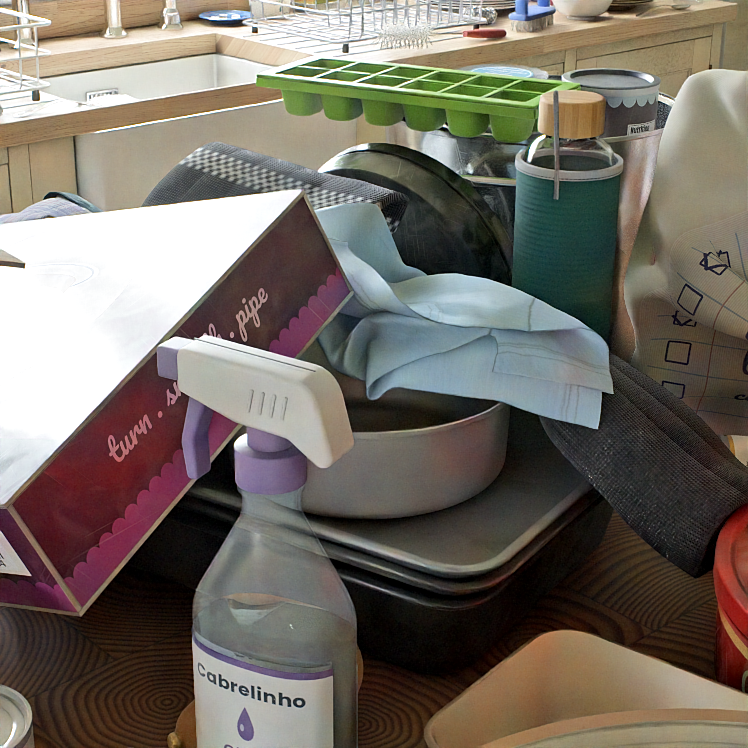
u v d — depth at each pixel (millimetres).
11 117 2300
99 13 2995
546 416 945
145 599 1013
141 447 844
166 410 859
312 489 927
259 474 688
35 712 892
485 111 1230
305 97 1323
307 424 671
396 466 915
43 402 851
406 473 919
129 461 837
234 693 727
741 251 1159
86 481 812
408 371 952
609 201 1142
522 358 949
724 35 4328
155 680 924
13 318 976
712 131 1193
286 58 2863
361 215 1072
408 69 1357
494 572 906
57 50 2820
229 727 737
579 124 1122
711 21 3376
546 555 966
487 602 900
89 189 2423
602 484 947
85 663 941
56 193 1334
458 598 1012
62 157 2391
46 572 795
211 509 951
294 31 3034
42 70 2777
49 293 986
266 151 2630
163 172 2496
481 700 816
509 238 1306
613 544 1088
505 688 833
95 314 925
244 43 2950
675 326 1205
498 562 869
